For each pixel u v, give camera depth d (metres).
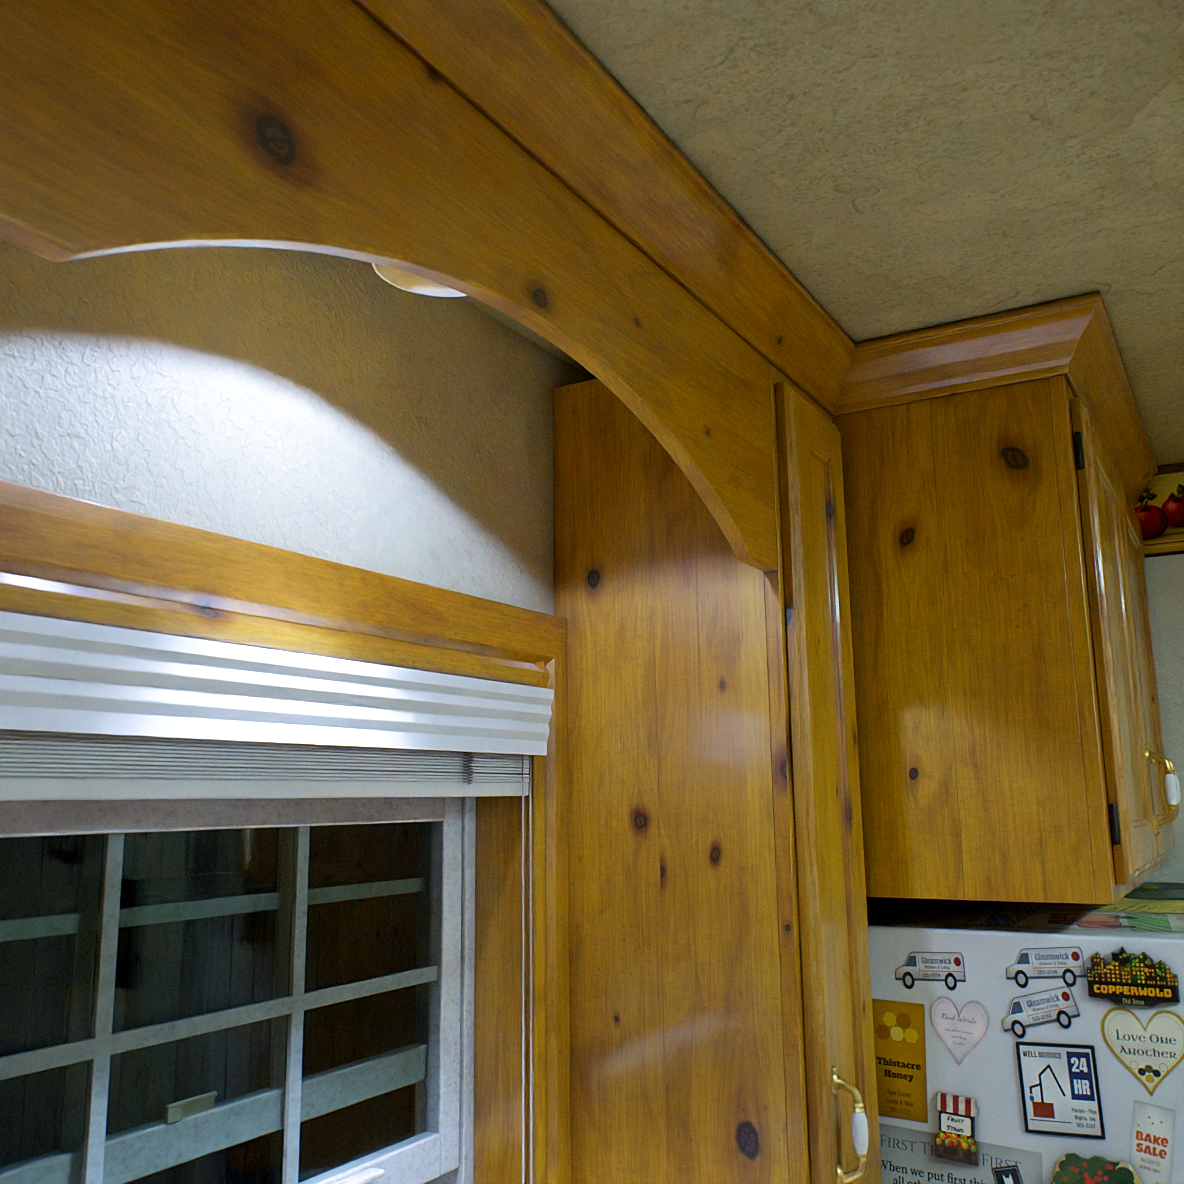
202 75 0.625
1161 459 2.075
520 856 1.364
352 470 1.166
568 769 1.429
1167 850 1.826
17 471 0.842
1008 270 1.317
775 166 1.093
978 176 1.116
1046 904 1.739
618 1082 1.330
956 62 0.942
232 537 0.989
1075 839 1.340
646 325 1.086
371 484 1.189
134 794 0.885
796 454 1.369
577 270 0.977
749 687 1.325
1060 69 0.953
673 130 1.032
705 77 0.957
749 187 1.130
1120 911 1.618
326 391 1.144
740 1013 1.270
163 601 0.931
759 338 1.331
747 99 0.988
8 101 0.520
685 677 1.368
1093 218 1.200
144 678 0.874
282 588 1.036
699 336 1.196
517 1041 1.327
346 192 0.721
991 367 1.459
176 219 0.598
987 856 1.386
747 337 1.302
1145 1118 1.293
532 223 0.919
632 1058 1.326
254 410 1.056
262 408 1.065
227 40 0.644
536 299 0.912
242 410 1.043
